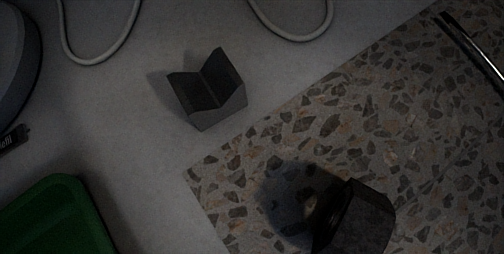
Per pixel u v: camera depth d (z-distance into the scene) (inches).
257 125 7.54
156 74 8.24
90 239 6.87
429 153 7.01
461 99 7.38
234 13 8.70
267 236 6.71
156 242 6.86
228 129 7.60
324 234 6.13
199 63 8.25
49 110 8.16
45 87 8.41
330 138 7.31
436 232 6.44
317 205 6.84
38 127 8.02
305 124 7.46
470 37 7.32
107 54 8.36
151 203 7.15
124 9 9.07
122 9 9.08
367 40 8.13
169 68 8.27
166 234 6.90
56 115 8.09
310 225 6.72
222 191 7.09
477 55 7.30
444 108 7.34
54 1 9.50
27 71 8.03
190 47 8.44
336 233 4.96
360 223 4.98
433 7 8.32
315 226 6.70
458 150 6.98
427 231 6.46
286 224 6.76
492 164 6.79
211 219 6.91
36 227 6.91
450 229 6.43
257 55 8.21
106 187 7.34
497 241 6.21
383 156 7.08
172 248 6.79
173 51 8.43
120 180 7.38
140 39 8.65
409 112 7.37
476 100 7.34
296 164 7.17
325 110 7.54
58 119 8.04
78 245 6.84
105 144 7.70
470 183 6.71
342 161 7.11
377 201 5.35
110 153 7.62
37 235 6.95
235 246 6.69
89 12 9.17
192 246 6.78
